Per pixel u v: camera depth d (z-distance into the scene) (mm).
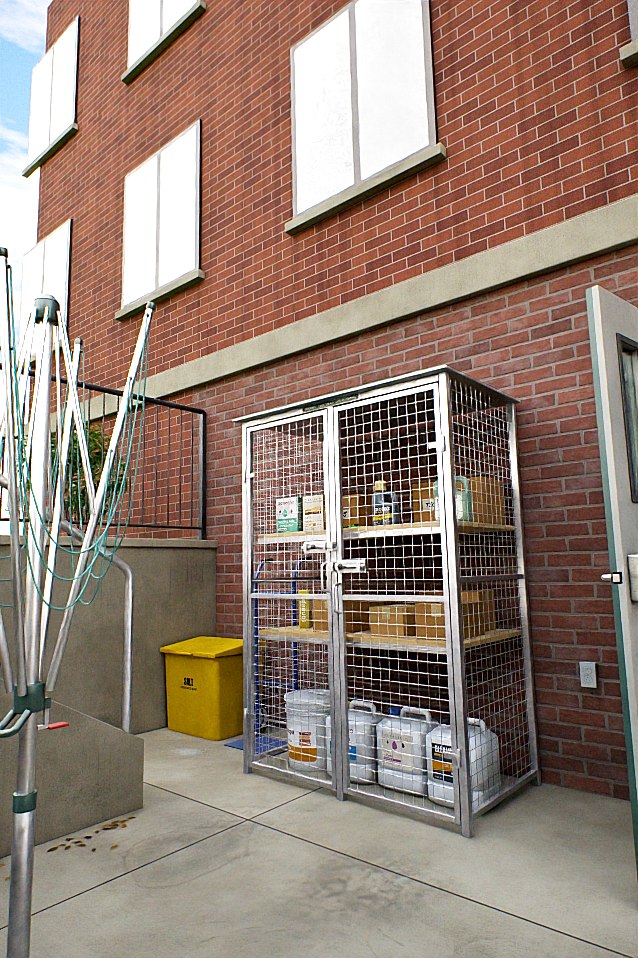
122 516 5670
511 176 3421
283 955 1708
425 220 3771
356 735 3057
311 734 3000
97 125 6728
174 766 3390
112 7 6760
